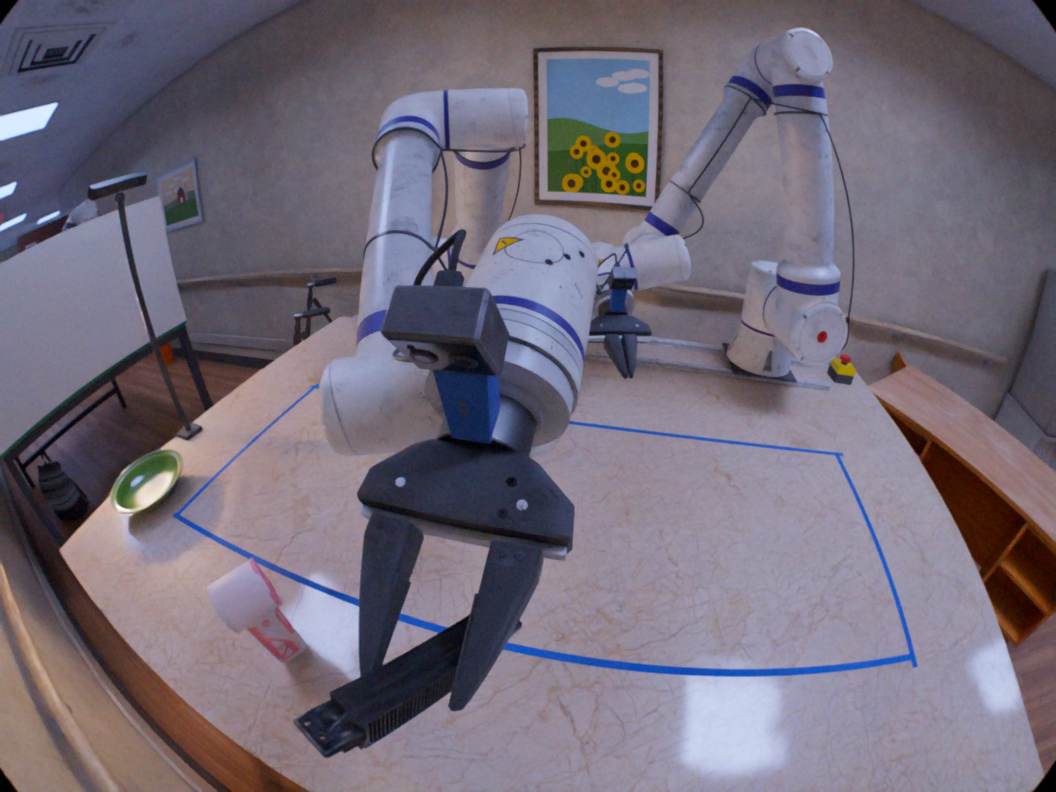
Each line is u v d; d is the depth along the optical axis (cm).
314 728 11.7
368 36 159.8
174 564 53.0
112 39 81.5
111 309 126.3
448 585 56.4
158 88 185.9
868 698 32.6
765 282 94.0
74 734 19.7
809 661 40.5
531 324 24.2
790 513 64.7
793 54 48.7
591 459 80.5
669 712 38.6
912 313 158.6
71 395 109.0
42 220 388.8
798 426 87.3
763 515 65.1
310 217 227.8
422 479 21.8
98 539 52.8
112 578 46.4
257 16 146.5
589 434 87.4
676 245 77.6
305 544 61.2
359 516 67.5
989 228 113.6
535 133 173.4
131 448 212.3
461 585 56.4
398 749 35.0
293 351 127.0
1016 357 135.0
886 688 32.7
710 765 31.6
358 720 12.4
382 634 17.6
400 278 42.5
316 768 30.9
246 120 198.8
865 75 108.7
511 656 46.8
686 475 75.5
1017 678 54.8
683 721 37.3
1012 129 75.3
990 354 139.7
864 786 21.9
